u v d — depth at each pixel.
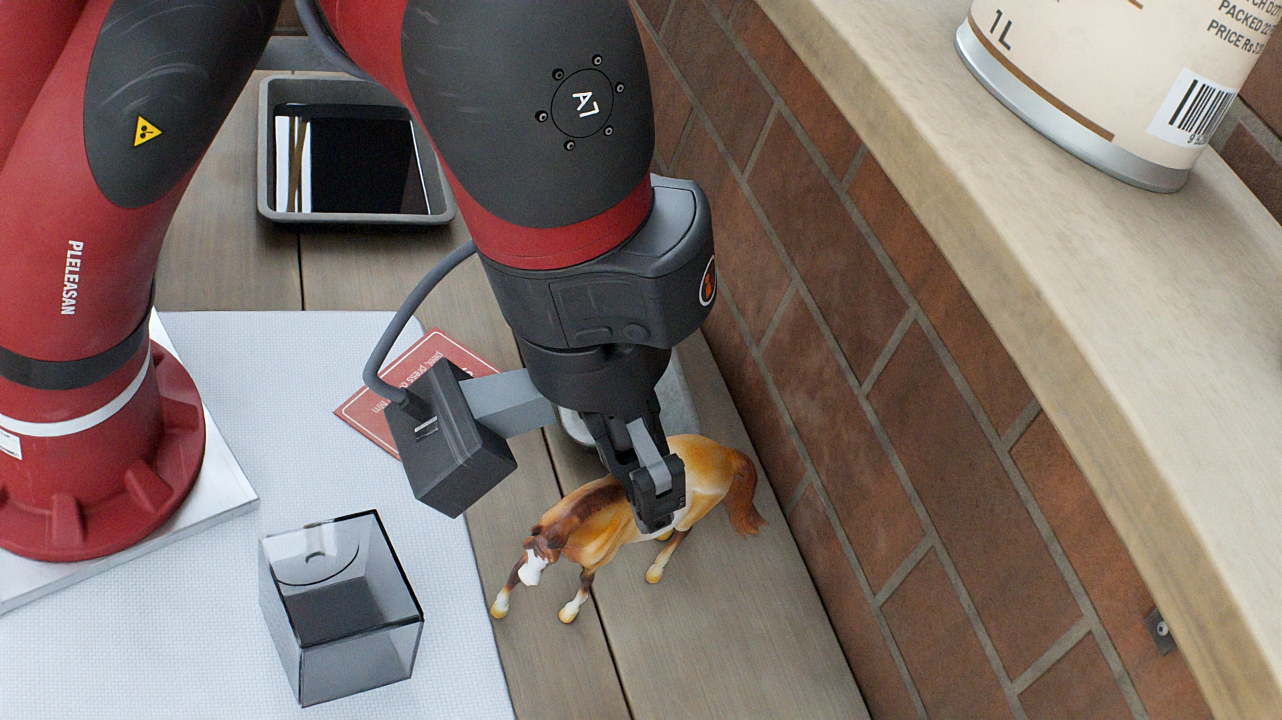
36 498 0.555
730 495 0.698
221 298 0.773
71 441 0.537
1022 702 0.555
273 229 0.847
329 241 0.858
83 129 0.403
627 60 0.379
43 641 0.526
